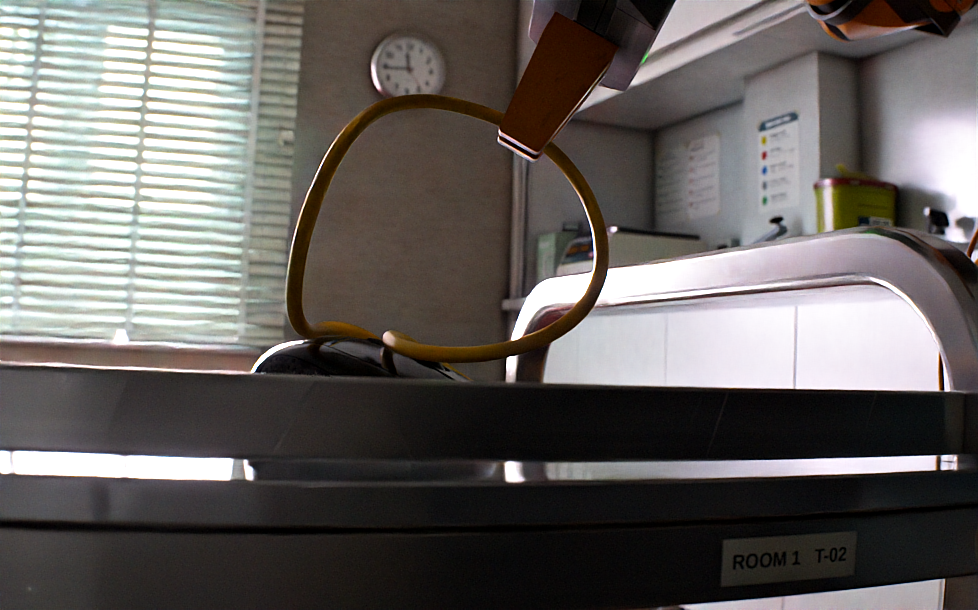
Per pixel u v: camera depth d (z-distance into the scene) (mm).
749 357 2451
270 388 268
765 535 297
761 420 314
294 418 269
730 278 500
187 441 260
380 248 3684
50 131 3201
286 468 278
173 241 3338
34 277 3182
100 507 237
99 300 3246
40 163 3194
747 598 295
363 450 275
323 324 437
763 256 473
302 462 296
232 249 3435
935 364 1877
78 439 252
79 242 3235
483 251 3828
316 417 271
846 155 2901
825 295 2263
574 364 3326
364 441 275
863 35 795
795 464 336
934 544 318
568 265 3605
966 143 2526
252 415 266
